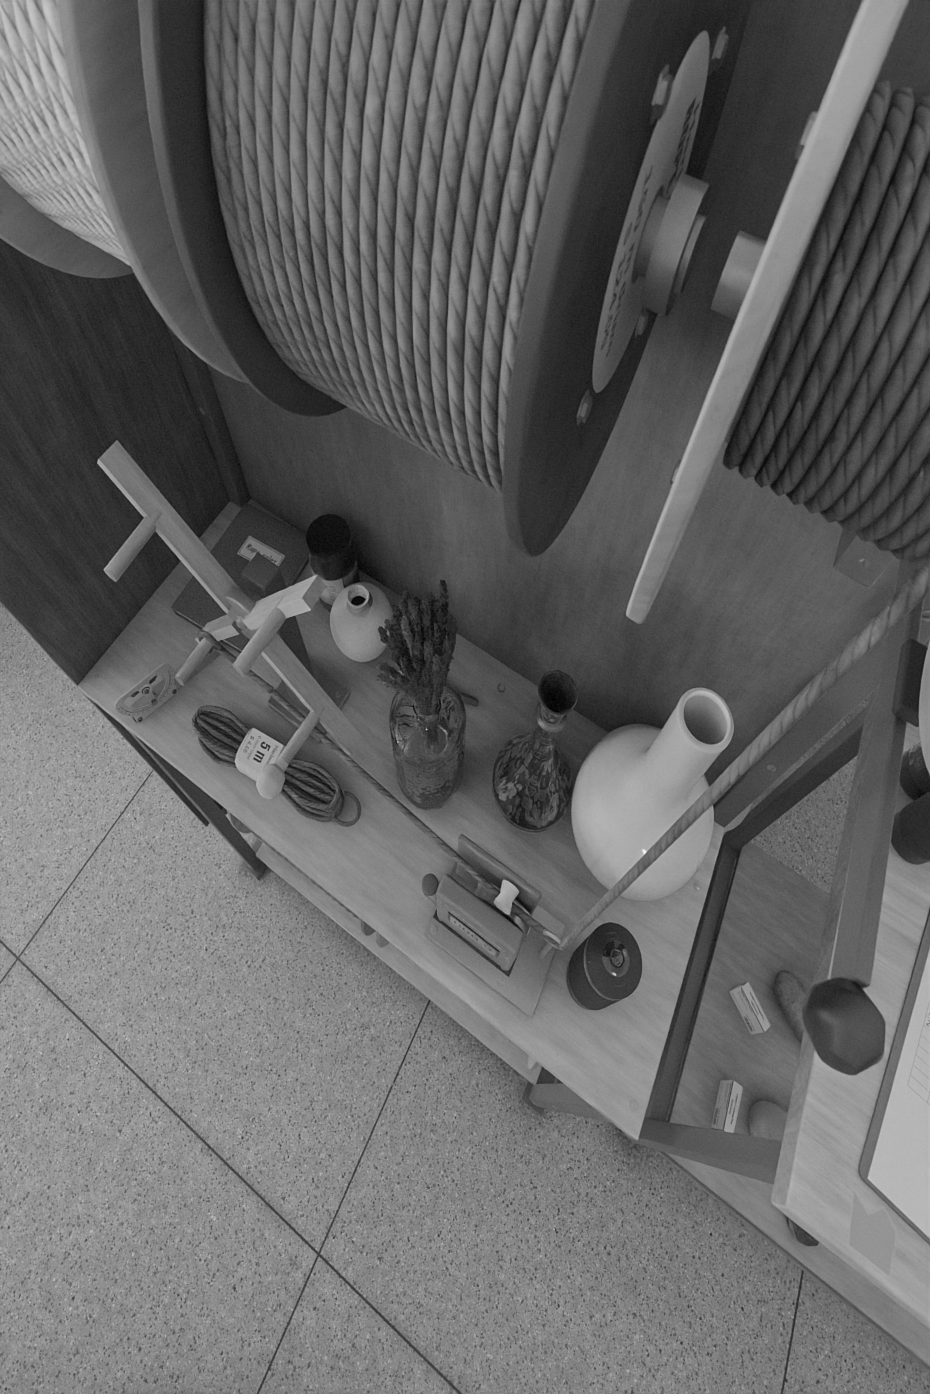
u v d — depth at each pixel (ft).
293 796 2.525
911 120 0.632
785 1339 4.138
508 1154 4.502
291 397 1.063
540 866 2.582
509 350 0.671
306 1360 3.996
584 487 1.178
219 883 5.207
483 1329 4.095
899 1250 2.040
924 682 1.040
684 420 1.617
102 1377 3.922
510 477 0.723
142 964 4.924
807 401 0.692
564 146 0.514
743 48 1.089
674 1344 4.104
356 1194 4.367
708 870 2.604
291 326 0.849
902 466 0.681
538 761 2.309
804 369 0.678
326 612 3.057
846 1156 2.144
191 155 0.729
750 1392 4.021
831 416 0.688
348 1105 4.586
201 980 4.894
